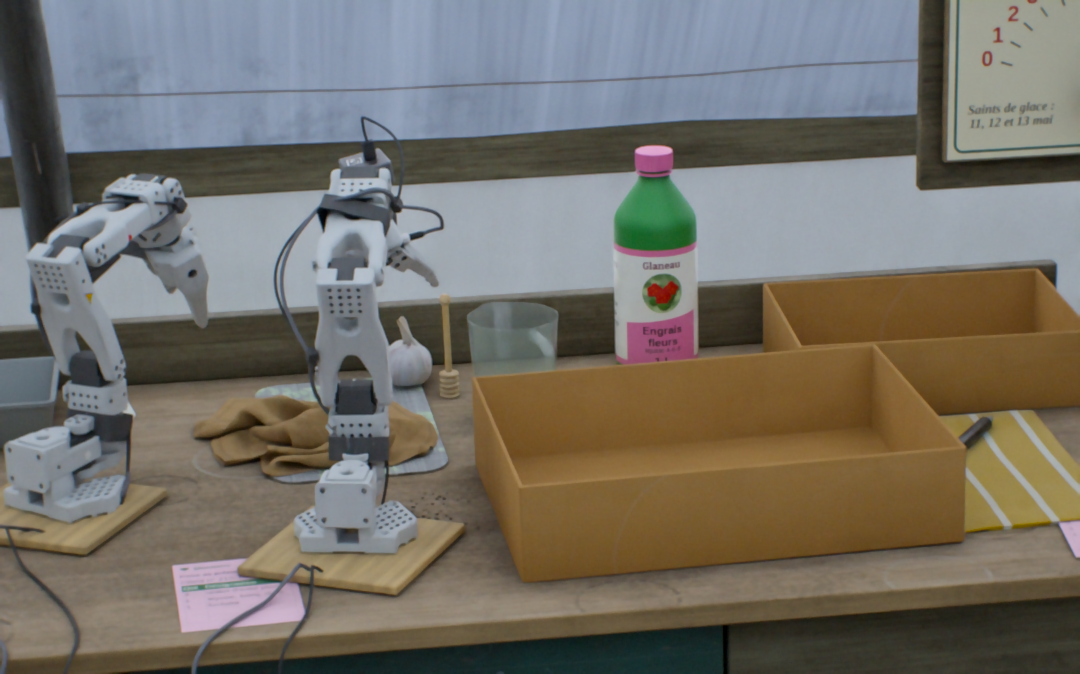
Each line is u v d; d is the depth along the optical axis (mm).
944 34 2639
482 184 3382
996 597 2437
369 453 2527
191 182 3275
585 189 3405
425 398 2906
